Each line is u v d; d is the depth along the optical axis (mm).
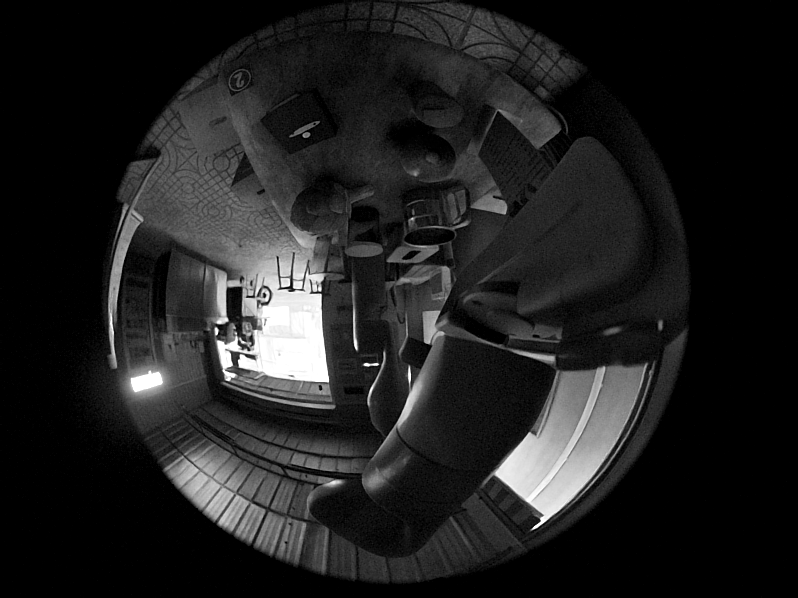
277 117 84
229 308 2442
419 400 66
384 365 434
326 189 225
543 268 51
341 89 83
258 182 407
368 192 287
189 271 948
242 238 1260
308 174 232
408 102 116
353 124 148
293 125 109
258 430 1783
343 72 56
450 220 312
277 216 1105
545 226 55
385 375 402
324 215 236
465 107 111
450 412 53
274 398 2561
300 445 1848
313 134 136
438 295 1486
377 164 239
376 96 104
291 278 1949
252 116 66
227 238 1141
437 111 84
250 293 2859
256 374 2758
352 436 2469
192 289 1022
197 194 403
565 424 634
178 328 674
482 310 96
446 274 1416
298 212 227
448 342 73
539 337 86
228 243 1245
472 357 60
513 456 1101
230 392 2168
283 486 664
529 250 70
